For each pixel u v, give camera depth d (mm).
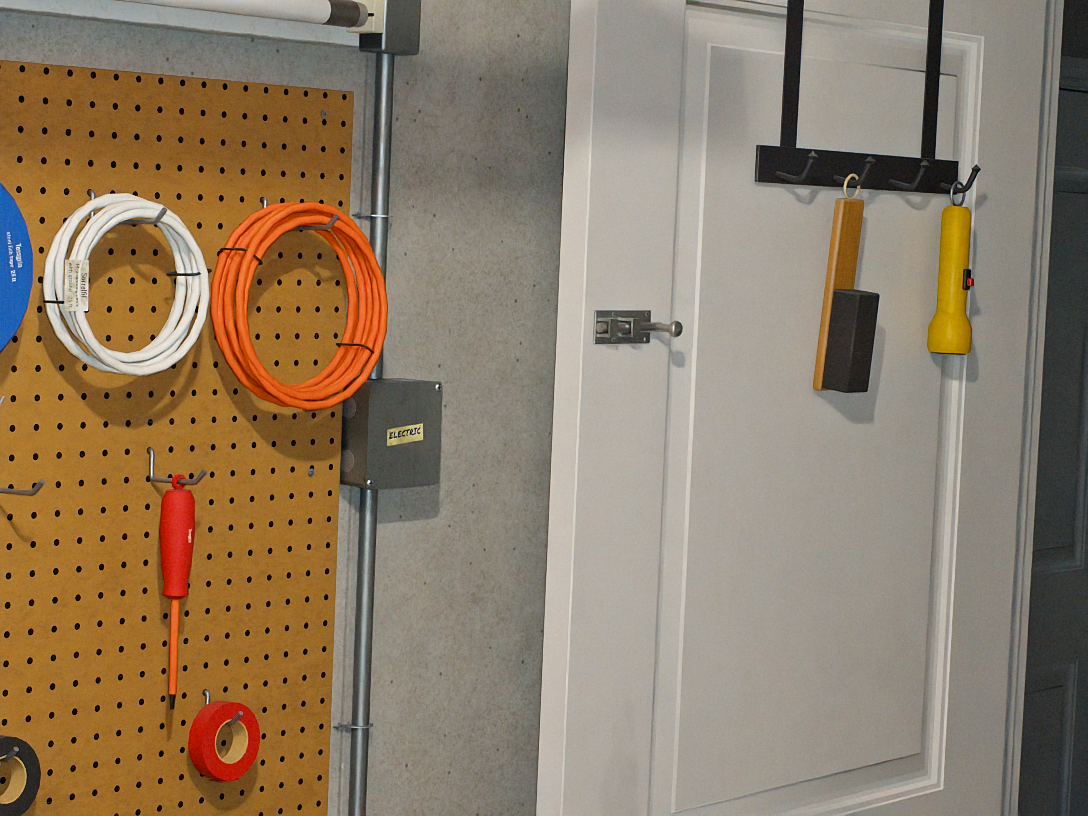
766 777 2869
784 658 2877
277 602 2447
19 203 2181
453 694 2682
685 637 2735
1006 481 3205
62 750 2264
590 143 2549
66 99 2209
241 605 2412
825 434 2902
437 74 2588
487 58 2642
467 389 2660
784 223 2810
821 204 2860
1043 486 5164
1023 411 3284
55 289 2152
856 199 2851
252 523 2414
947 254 3003
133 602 2312
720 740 2798
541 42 2703
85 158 2230
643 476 2655
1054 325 5145
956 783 3173
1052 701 5263
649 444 2658
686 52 2671
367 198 2527
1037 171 3262
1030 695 5193
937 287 3053
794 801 2932
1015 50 3138
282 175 2407
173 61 2327
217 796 2408
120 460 2287
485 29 2636
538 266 2728
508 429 2713
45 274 2154
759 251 2779
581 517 2584
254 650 2429
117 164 2257
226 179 2355
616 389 2610
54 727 2255
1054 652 5248
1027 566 3345
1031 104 3177
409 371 2592
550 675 2603
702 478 2735
